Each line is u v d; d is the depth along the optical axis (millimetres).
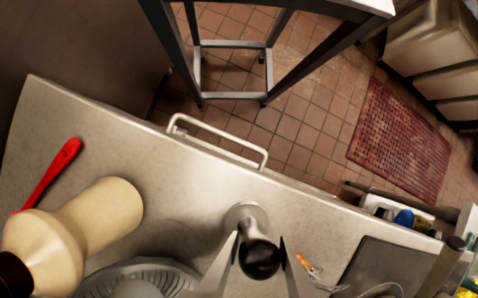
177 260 208
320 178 1193
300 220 225
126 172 199
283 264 122
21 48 212
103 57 440
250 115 1124
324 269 233
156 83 861
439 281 126
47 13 229
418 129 1296
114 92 564
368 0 218
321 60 443
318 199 228
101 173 195
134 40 538
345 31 317
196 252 210
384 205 939
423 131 1300
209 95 887
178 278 181
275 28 739
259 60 1089
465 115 1032
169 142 204
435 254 267
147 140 201
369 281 241
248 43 901
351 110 1209
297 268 102
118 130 196
